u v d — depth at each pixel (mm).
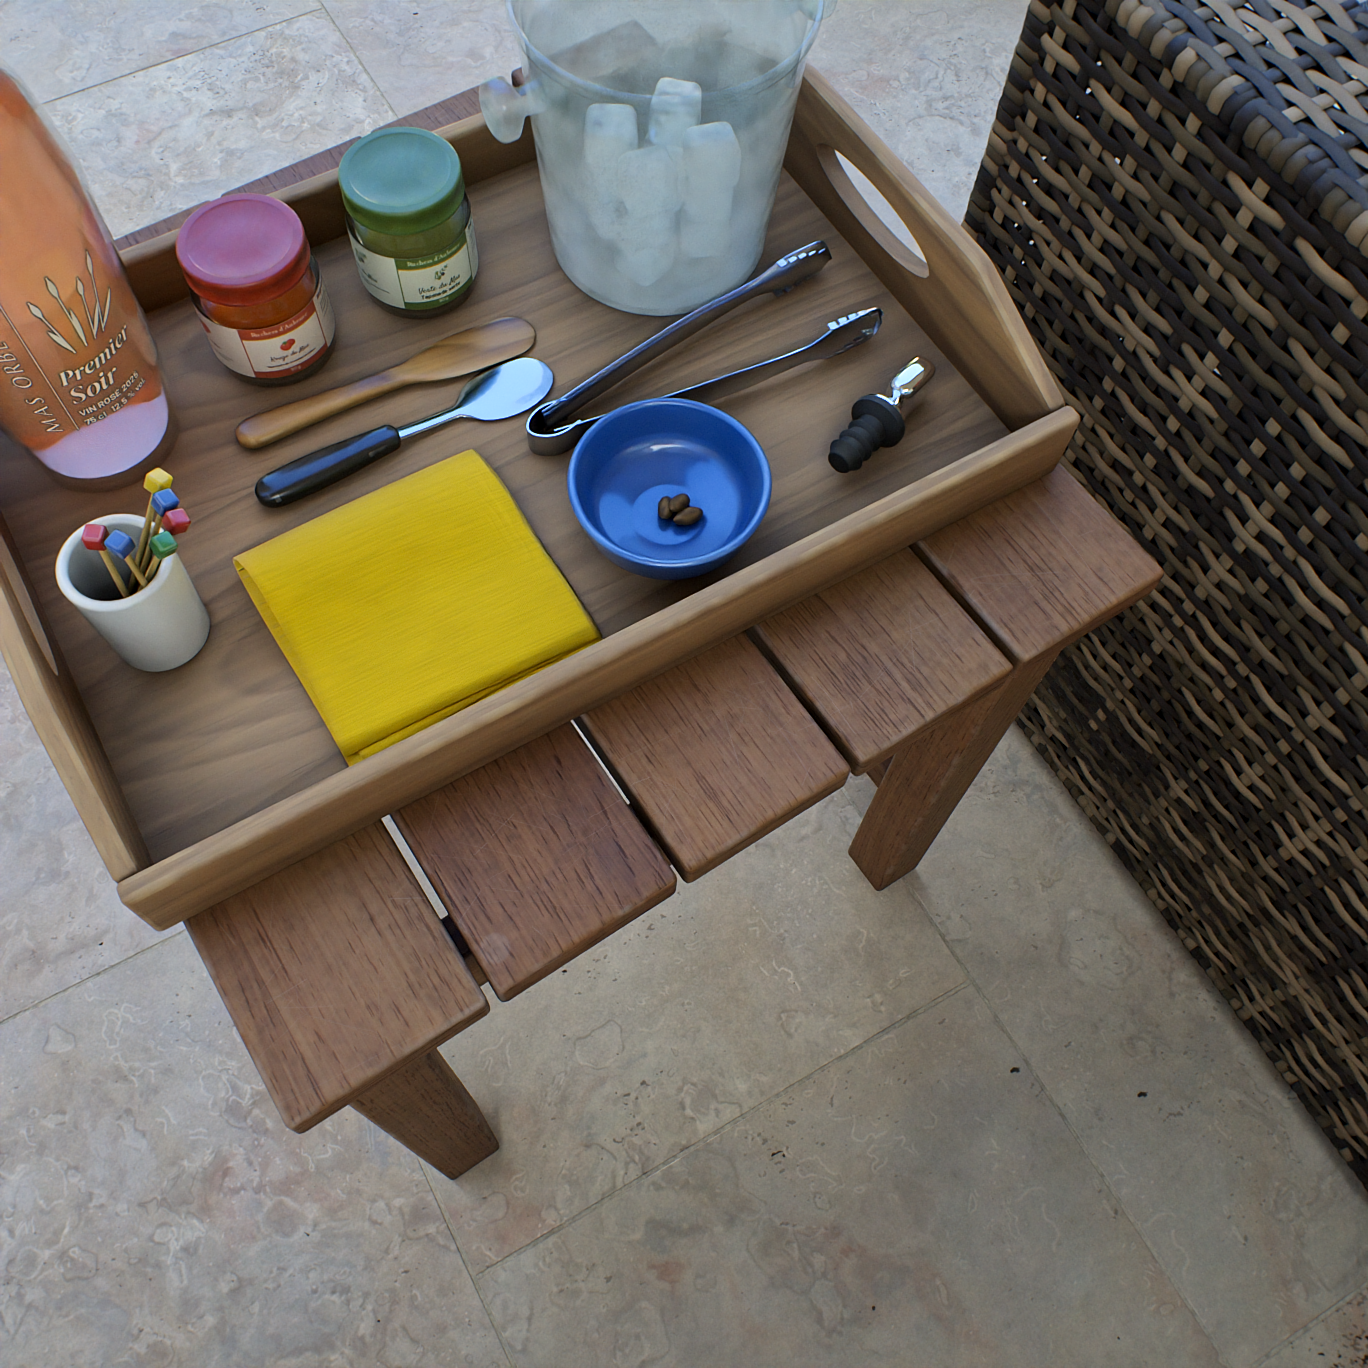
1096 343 726
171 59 1368
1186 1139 897
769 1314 845
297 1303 843
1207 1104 908
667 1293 849
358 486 580
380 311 625
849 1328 842
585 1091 905
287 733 525
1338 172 550
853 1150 890
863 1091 908
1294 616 682
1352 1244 868
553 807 521
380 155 579
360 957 493
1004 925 962
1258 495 668
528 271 638
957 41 1397
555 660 540
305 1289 847
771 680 548
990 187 748
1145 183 640
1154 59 601
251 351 577
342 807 488
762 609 547
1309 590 665
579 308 628
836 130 613
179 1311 840
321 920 499
